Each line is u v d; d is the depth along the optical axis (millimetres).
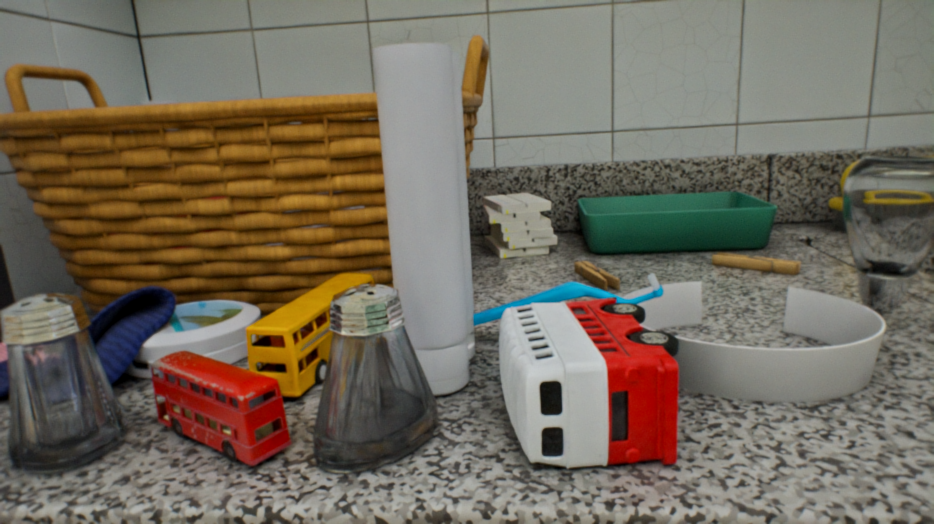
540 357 271
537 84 767
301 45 781
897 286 386
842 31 723
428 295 325
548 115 774
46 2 649
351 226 474
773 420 298
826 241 650
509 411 290
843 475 253
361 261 486
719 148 766
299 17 773
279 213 466
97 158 461
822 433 285
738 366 315
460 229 331
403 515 247
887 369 346
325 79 789
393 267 333
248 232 477
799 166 732
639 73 753
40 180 481
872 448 271
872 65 729
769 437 283
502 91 773
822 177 733
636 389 256
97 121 441
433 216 316
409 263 322
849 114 744
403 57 297
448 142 314
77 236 499
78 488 275
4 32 595
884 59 726
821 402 313
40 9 640
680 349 330
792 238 674
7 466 298
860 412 301
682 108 758
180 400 305
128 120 439
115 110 438
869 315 353
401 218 318
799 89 742
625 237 633
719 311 454
